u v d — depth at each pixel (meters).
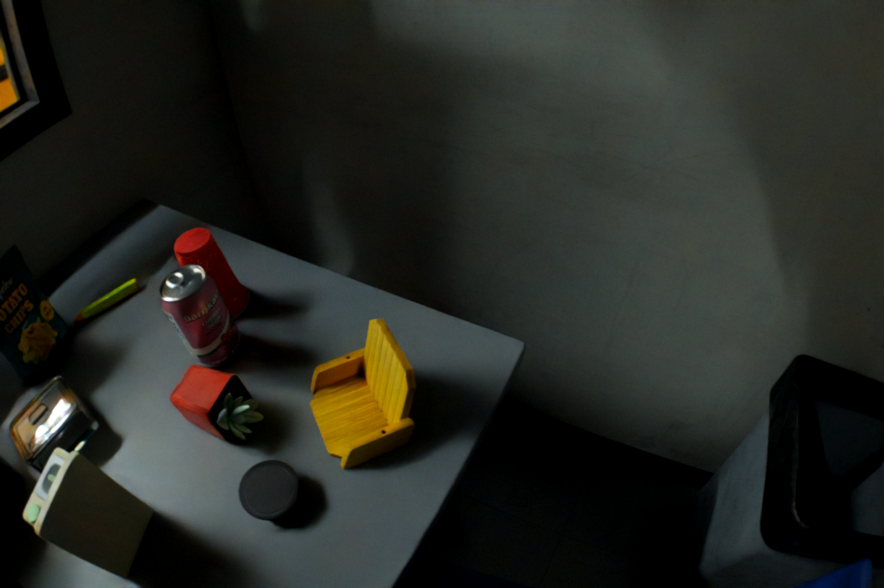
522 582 0.891
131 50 0.651
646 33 0.484
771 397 0.625
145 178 0.790
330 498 0.371
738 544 0.543
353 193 0.933
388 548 0.338
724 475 0.753
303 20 0.703
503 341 0.505
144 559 0.305
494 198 0.773
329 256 1.123
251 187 1.083
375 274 1.078
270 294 0.568
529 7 0.534
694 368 0.788
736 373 0.742
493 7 0.556
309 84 0.795
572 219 0.724
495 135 0.692
